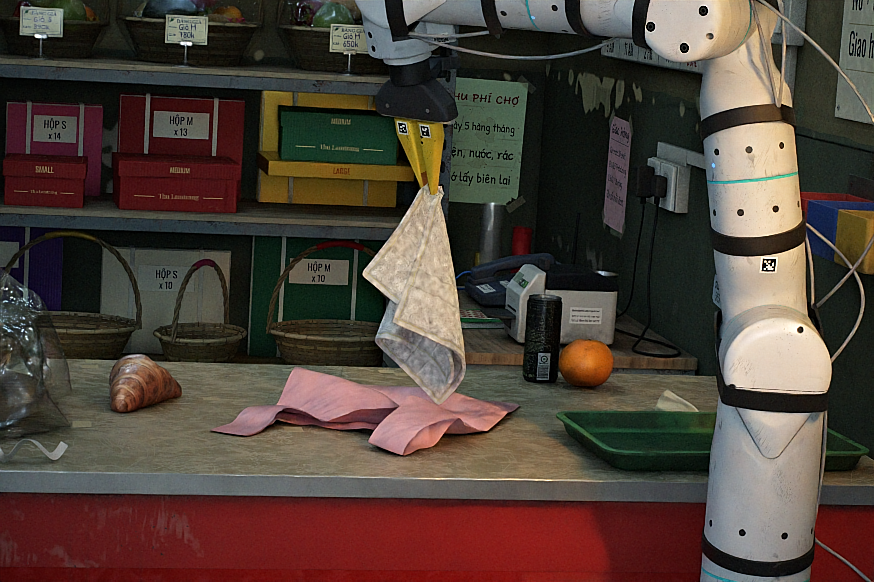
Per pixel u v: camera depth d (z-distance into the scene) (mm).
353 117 4777
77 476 2488
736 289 2451
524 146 5205
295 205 4999
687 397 3174
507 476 2594
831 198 3198
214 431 2747
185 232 4686
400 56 2715
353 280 5101
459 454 2699
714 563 2421
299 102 5004
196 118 4958
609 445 2787
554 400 3090
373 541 2582
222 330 5009
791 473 2380
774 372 2349
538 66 5183
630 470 2667
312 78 4684
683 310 4012
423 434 2743
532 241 5244
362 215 4875
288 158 4780
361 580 2587
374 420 2837
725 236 2428
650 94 4280
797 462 2381
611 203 4534
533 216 5235
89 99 5004
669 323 4099
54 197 4673
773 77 2390
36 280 4974
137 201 4712
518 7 2462
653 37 2363
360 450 2688
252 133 5083
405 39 2707
